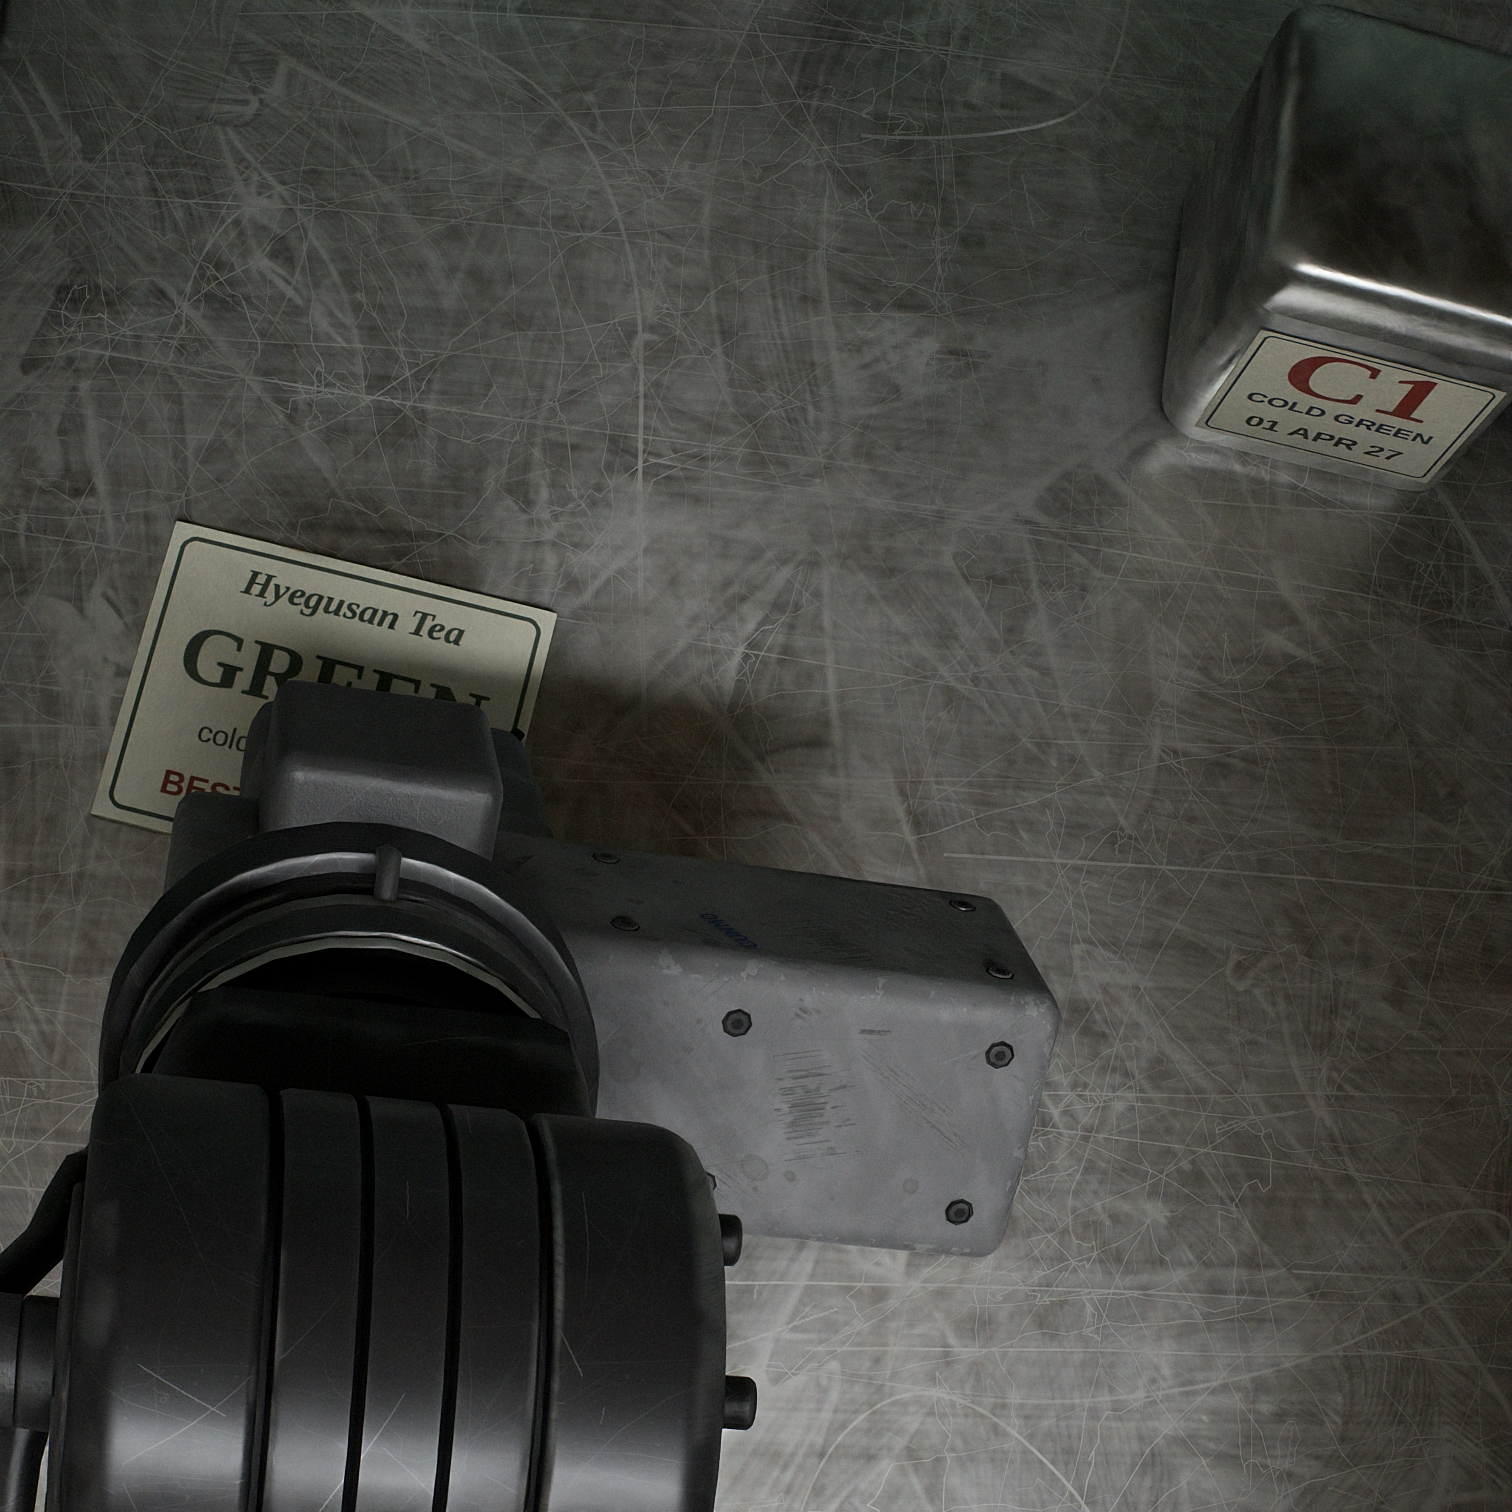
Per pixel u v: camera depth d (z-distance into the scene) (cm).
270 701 53.3
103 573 56.7
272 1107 34.5
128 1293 30.5
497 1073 37.5
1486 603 60.4
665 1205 32.7
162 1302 30.6
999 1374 54.8
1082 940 57.3
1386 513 60.7
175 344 58.1
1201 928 57.7
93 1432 30.2
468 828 41.7
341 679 56.4
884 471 59.4
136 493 57.2
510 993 39.1
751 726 57.6
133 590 56.7
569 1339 31.4
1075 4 63.1
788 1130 43.9
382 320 58.9
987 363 60.3
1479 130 54.3
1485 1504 55.3
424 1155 32.6
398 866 40.0
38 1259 36.3
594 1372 31.3
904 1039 43.6
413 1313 31.1
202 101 59.7
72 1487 30.4
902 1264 55.1
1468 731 59.6
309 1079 36.8
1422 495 60.9
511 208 59.9
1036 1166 56.0
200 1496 30.4
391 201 59.6
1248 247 54.4
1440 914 58.4
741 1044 43.3
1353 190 53.5
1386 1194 56.7
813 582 58.5
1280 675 59.3
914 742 57.9
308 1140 32.4
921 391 60.0
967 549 59.2
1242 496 60.3
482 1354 31.1
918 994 43.5
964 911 46.6
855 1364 54.5
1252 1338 55.6
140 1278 30.6
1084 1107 56.4
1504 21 64.6
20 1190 53.3
